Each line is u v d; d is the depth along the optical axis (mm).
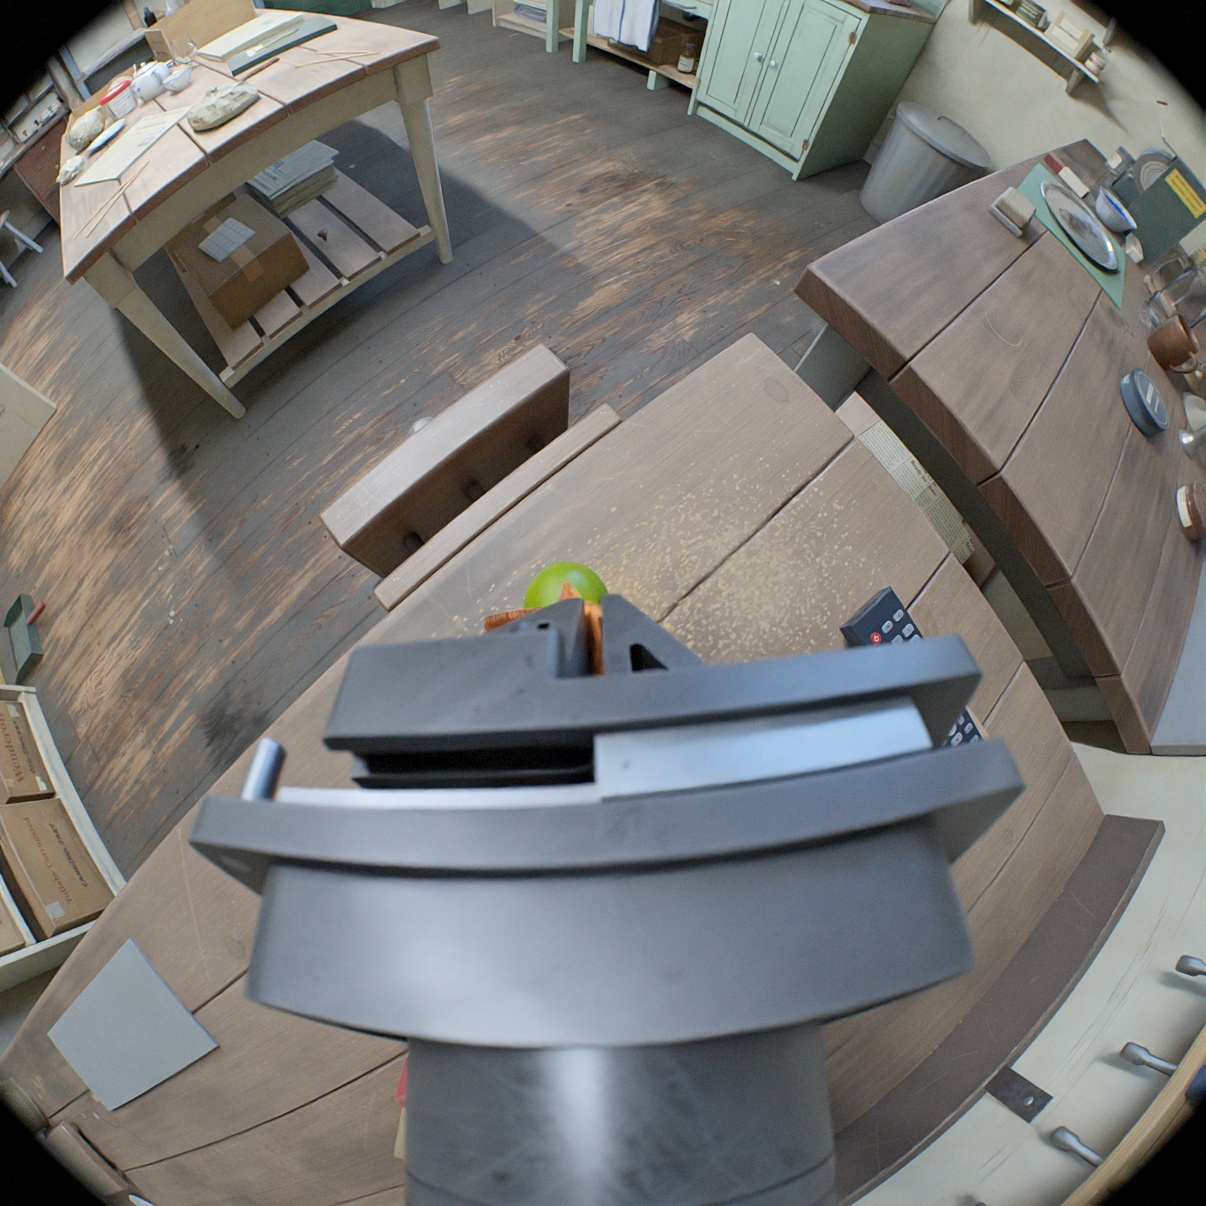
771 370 429
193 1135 251
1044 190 536
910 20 806
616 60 1736
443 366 1353
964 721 361
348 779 351
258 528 1245
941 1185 183
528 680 67
